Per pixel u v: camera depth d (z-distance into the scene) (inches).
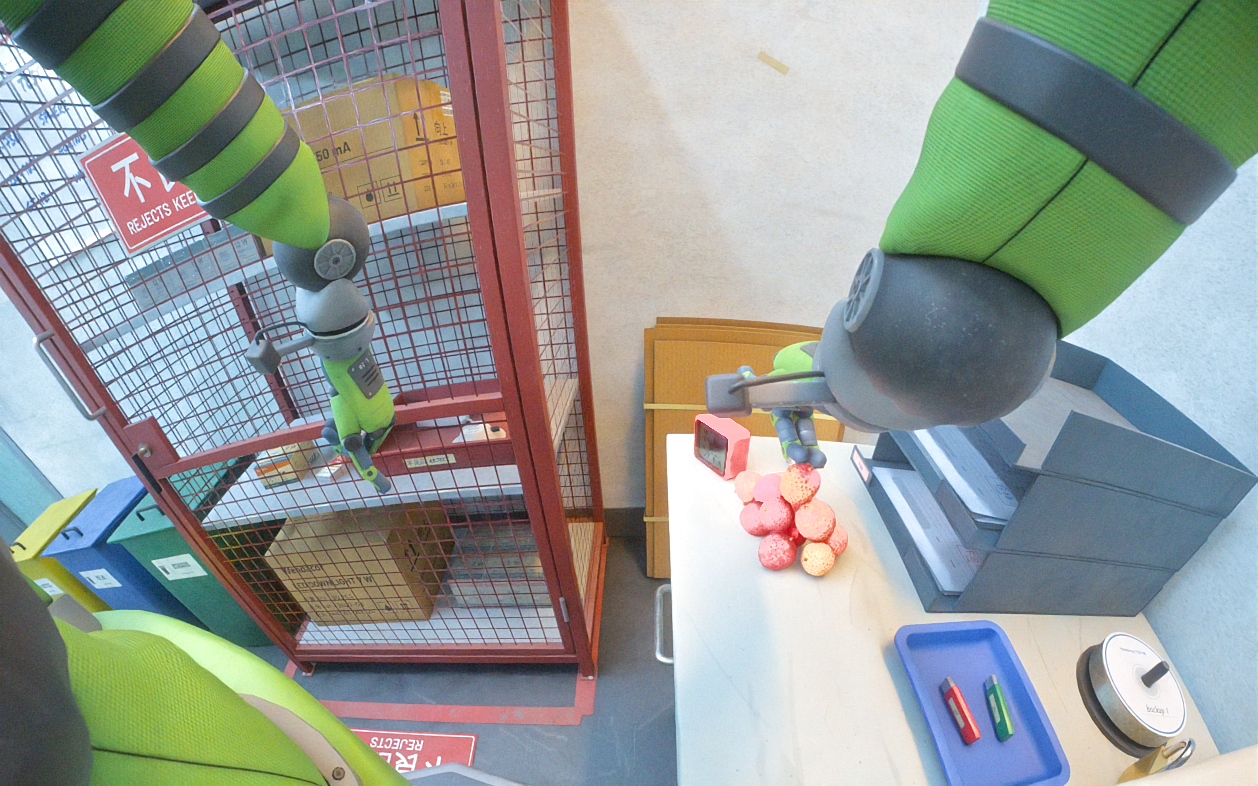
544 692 46.78
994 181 2.64
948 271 3.95
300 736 6.49
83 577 34.77
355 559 38.99
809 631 15.12
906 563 16.97
